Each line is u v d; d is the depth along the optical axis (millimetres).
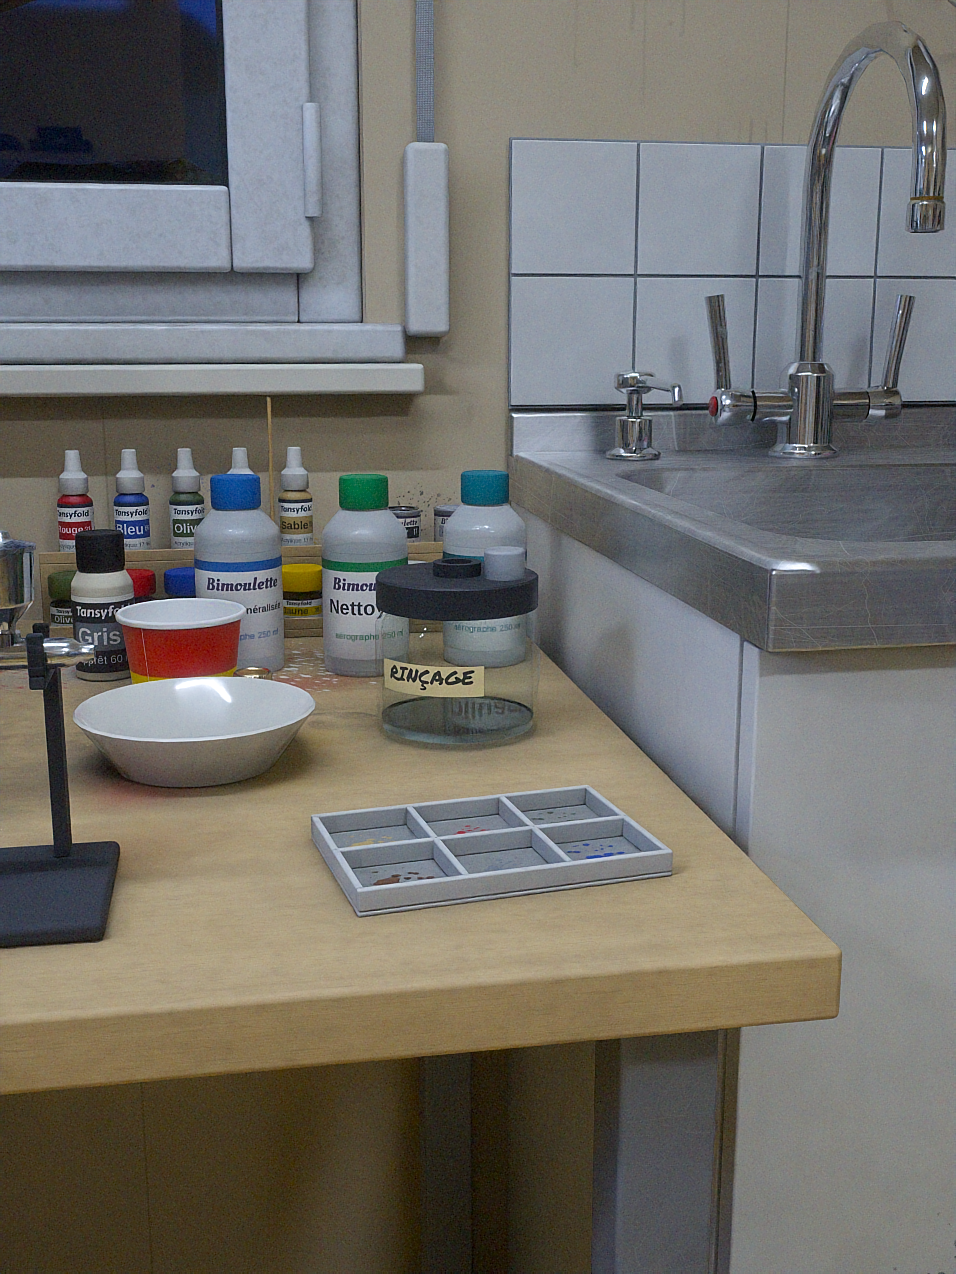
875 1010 651
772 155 1081
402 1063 1202
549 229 1063
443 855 557
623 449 1042
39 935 495
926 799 632
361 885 523
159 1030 454
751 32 1069
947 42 1097
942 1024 659
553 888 544
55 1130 1158
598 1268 580
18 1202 1166
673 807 640
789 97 1085
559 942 499
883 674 615
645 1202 548
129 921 517
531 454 1077
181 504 1016
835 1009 498
